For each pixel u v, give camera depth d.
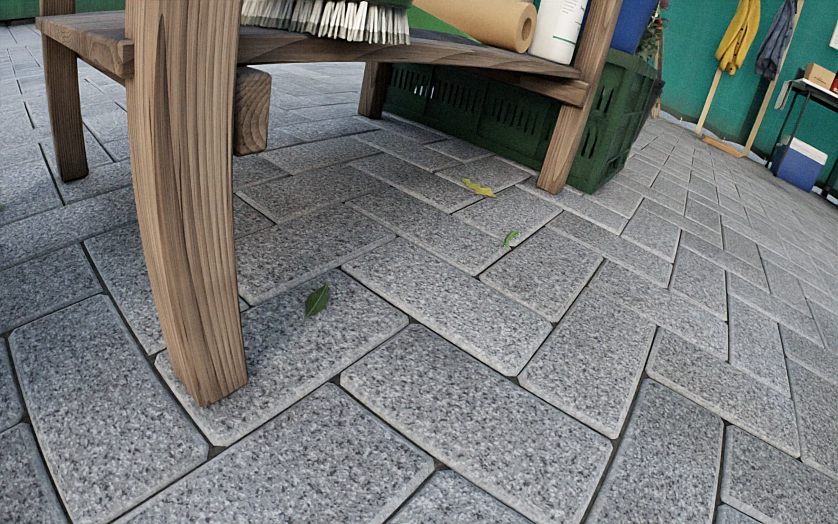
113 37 0.149
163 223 0.178
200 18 0.143
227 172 0.196
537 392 0.346
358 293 0.410
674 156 1.587
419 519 0.228
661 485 0.270
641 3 0.730
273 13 0.227
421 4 0.576
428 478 0.260
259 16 0.234
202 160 0.181
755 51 2.653
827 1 2.132
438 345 0.371
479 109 0.906
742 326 0.505
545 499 0.252
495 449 0.285
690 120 3.250
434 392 0.323
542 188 0.774
